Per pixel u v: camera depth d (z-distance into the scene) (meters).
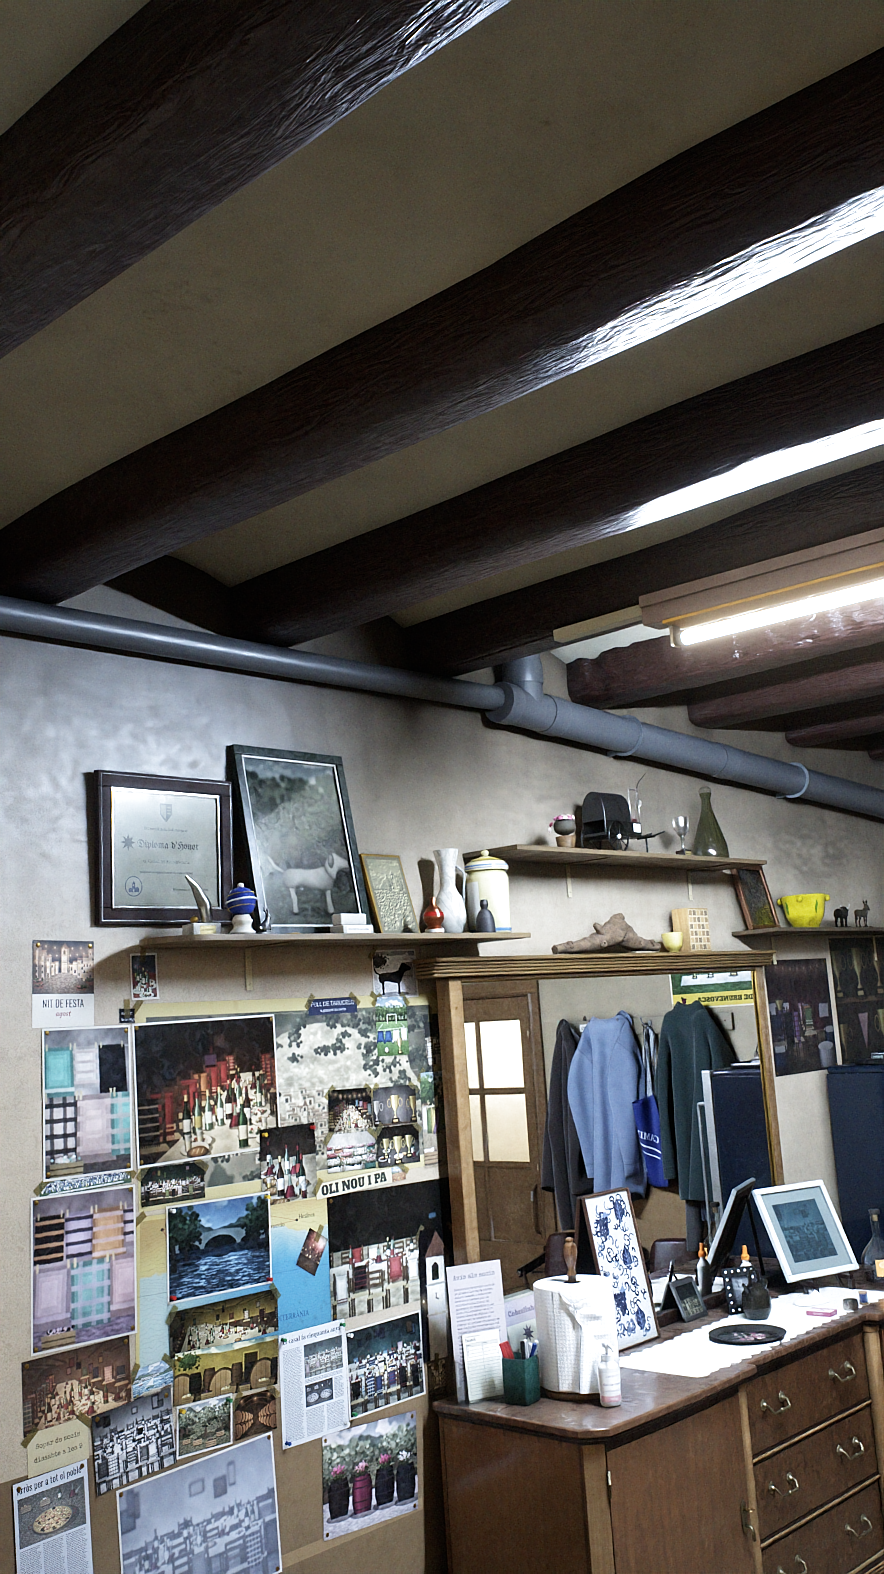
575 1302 3.405
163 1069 3.084
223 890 3.256
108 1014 3.008
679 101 1.725
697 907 4.694
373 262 2.060
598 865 4.338
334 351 2.242
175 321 2.233
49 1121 2.867
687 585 3.207
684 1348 3.811
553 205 1.905
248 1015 3.276
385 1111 3.536
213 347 2.294
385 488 2.949
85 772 3.063
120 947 3.056
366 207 1.950
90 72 1.535
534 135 1.801
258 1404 3.124
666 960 4.348
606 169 1.835
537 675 4.052
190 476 2.485
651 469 2.587
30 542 2.844
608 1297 3.443
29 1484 2.715
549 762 4.244
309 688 3.581
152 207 1.589
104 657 3.146
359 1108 3.476
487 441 2.747
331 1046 3.444
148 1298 2.968
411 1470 3.412
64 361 2.354
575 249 1.903
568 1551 3.169
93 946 3.008
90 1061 2.957
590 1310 3.397
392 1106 3.556
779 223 1.717
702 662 4.042
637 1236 4.035
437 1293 3.566
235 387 2.381
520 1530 3.267
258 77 1.387
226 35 1.371
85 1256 2.878
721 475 2.528
